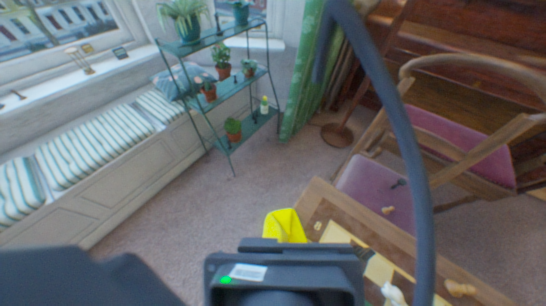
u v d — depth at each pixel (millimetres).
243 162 1317
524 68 432
